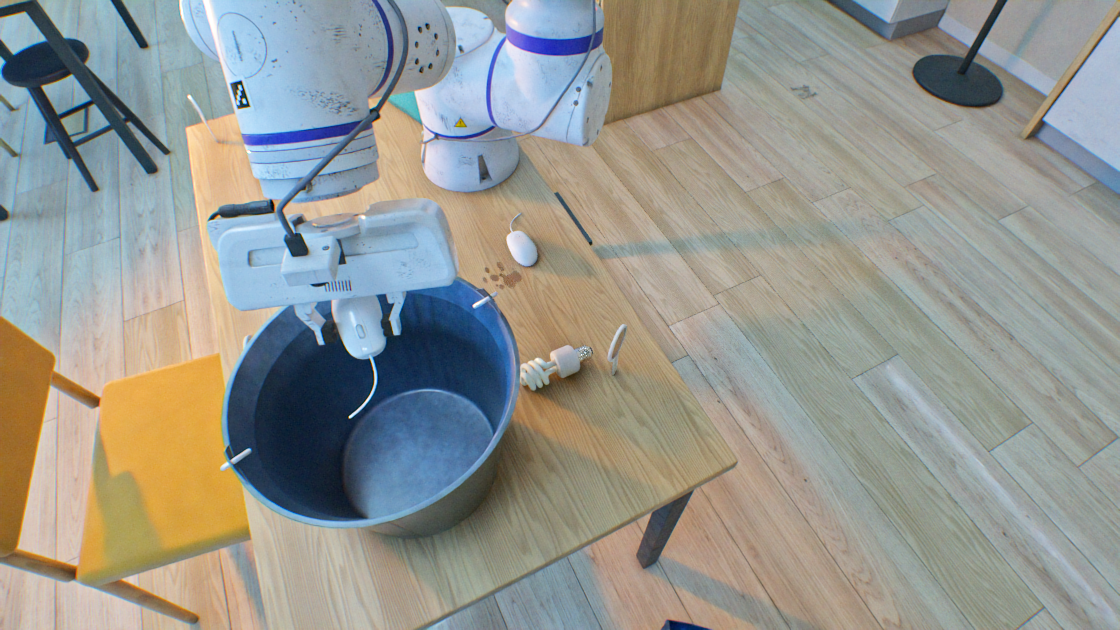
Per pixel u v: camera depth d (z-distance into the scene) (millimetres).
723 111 2526
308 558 736
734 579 1420
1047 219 2167
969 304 1922
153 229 2098
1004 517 1507
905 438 1639
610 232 2097
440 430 836
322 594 712
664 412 863
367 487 786
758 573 1429
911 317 1889
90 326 1843
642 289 1947
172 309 1885
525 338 937
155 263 2002
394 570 730
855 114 2531
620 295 989
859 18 3024
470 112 992
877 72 2732
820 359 1792
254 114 406
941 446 1625
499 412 767
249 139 420
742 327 1860
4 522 853
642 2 2086
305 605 704
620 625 1359
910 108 2566
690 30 2284
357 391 815
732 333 1846
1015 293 1951
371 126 461
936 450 1618
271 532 755
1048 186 2276
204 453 1107
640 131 2438
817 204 2192
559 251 1045
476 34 945
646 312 1892
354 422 832
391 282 502
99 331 1832
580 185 2239
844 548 1463
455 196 1126
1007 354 1807
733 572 1430
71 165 2312
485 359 754
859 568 1434
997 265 2025
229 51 391
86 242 2060
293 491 620
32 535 1455
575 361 869
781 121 2491
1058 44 2533
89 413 1662
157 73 2703
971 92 2604
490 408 821
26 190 2225
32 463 942
